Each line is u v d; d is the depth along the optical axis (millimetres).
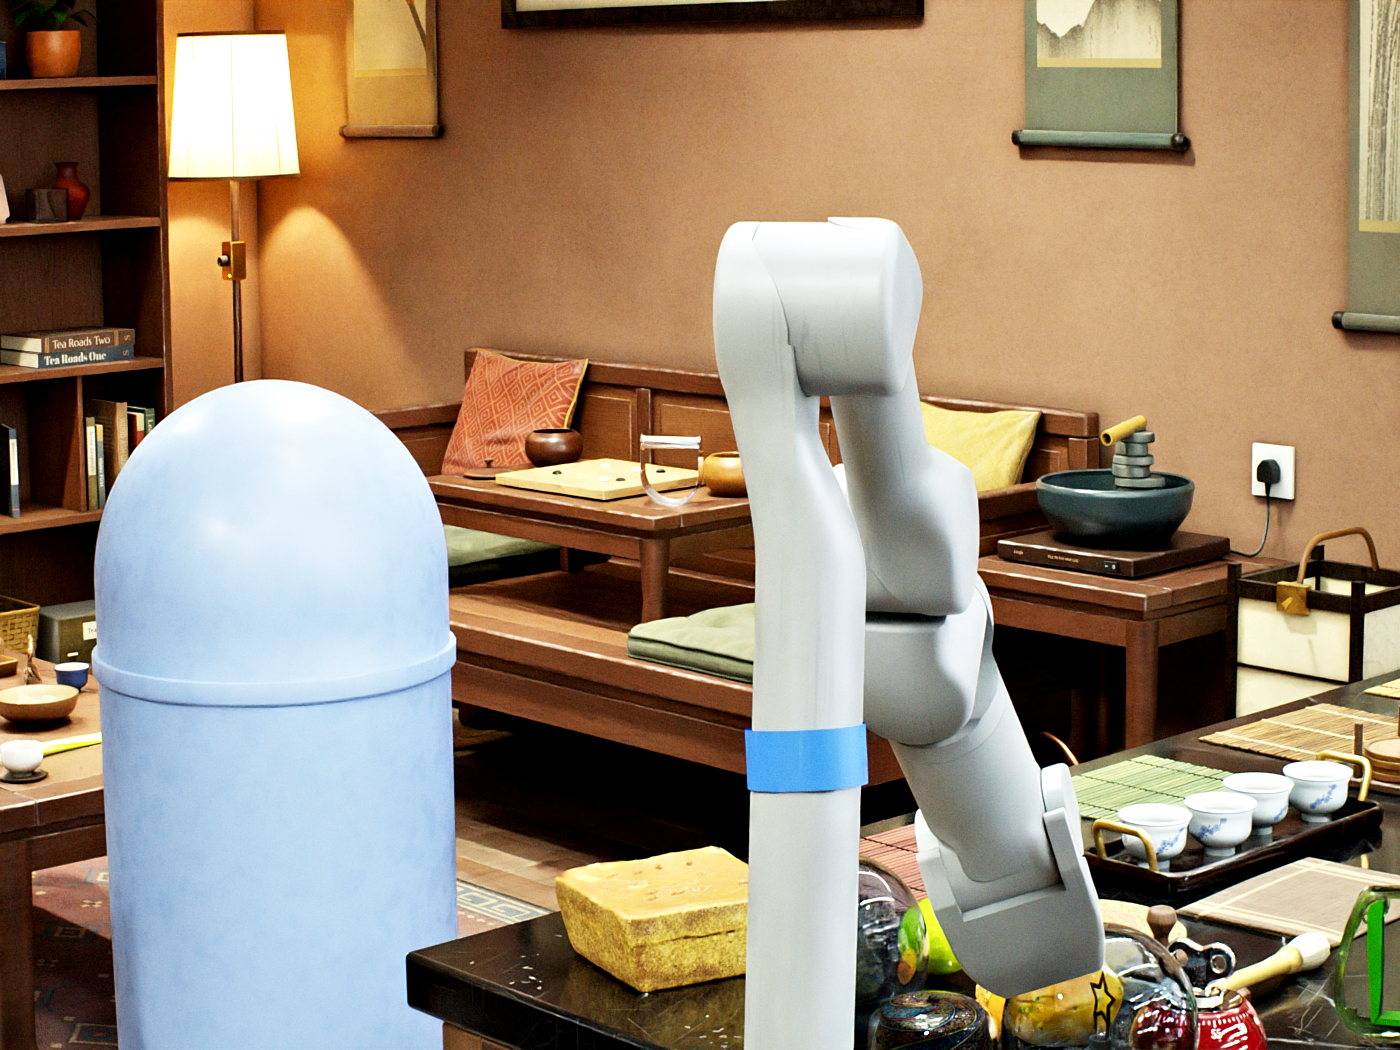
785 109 5650
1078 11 5039
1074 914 1445
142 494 3321
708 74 5809
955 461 1287
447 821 3477
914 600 1287
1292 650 4461
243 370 7140
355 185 6786
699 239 5882
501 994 1865
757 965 1100
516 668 5274
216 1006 3328
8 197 6590
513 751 6247
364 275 6794
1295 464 4800
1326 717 2599
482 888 5170
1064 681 5096
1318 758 2279
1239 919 1976
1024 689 5017
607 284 6119
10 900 4037
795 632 1090
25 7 6465
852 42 5490
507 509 5447
